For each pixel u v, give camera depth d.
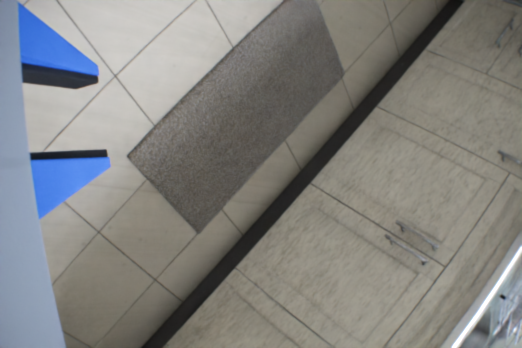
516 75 1.848
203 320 1.791
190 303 1.933
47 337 0.059
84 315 1.648
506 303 1.704
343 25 1.880
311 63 1.845
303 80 1.856
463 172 1.723
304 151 2.044
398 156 1.857
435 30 2.220
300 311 1.676
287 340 1.645
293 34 1.725
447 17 2.238
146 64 1.417
